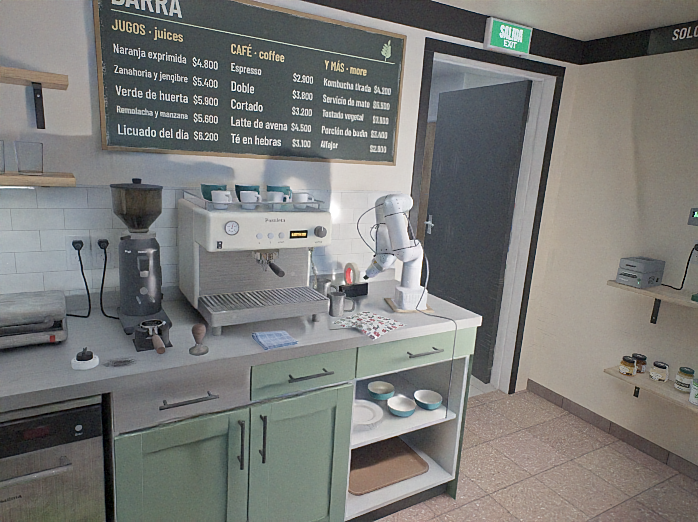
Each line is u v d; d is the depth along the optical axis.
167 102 1.805
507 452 2.639
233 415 1.552
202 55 1.831
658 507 2.306
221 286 1.767
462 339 2.026
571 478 2.463
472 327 2.041
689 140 2.455
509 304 3.218
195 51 1.816
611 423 2.880
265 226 1.628
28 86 1.600
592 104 2.868
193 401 1.424
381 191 2.387
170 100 1.809
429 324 1.887
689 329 2.505
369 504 2.013
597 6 2.257
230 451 1.576
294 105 2.057
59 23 1.605
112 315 1.770
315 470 1.787
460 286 3.609
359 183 2.322
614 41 2.731
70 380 1.288
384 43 2.210
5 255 1.662
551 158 2.986
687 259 2.492
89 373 1.331
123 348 1.499
